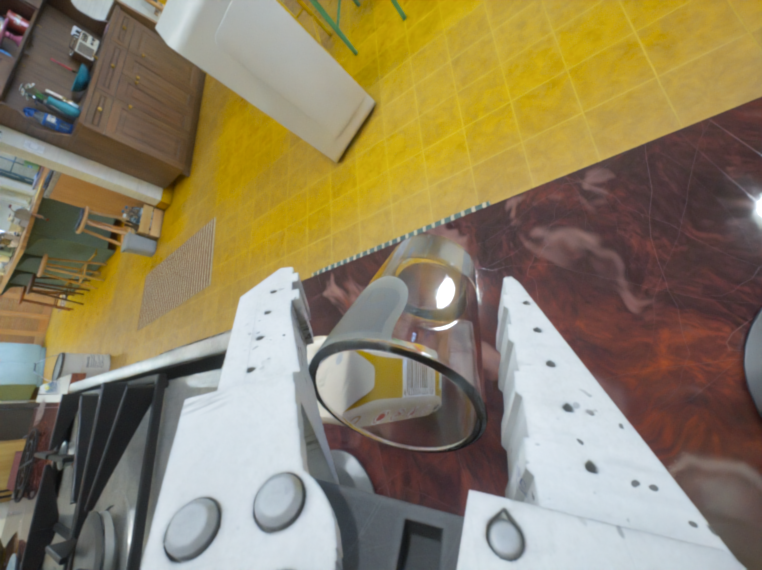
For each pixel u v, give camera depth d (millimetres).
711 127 158
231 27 1226
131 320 3505
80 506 482
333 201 1805
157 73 3362
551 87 1174
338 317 286
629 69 1027
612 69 1059
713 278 145
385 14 1909
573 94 1119
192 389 451
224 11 1192
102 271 4886
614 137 1009
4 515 1998
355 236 1631
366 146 1739
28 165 5877
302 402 56
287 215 2063
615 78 1047
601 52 1093
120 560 469
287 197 2112
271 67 1372
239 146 2781
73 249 4498
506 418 68
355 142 1805
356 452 242
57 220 4231
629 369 156
